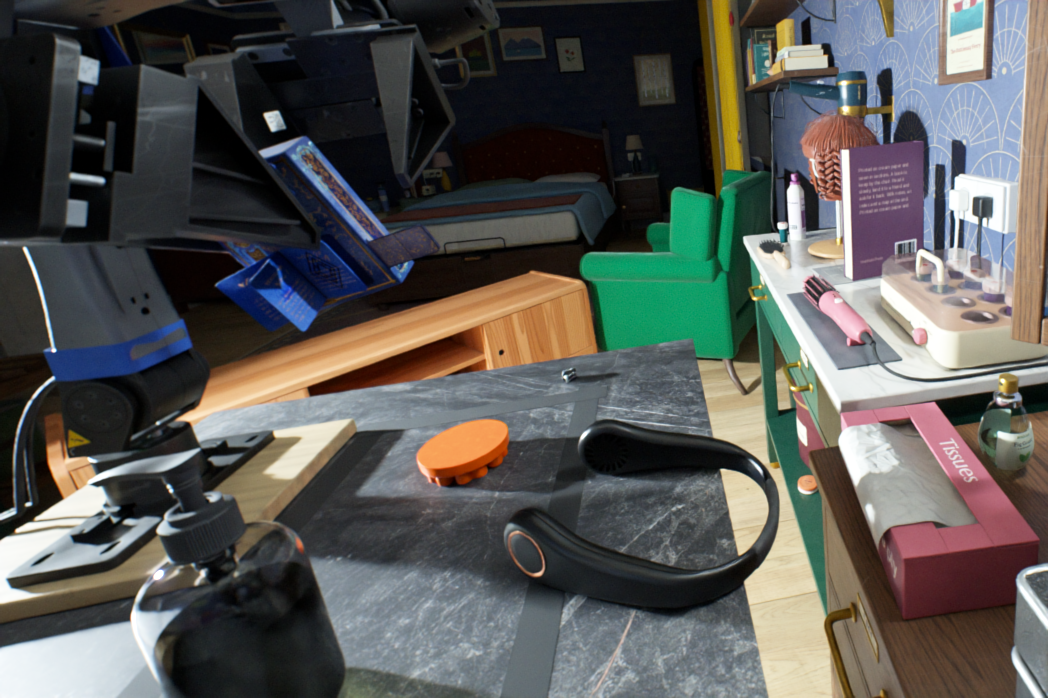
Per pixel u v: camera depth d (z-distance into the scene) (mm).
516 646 357
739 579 385
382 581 418
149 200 208
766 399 1715
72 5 390
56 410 2616
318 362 1622
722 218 2086
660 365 751
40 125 185
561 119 5621
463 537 457
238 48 351
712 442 510
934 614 438
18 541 466
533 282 2303
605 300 2308
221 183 249
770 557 1439
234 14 4918
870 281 1125
